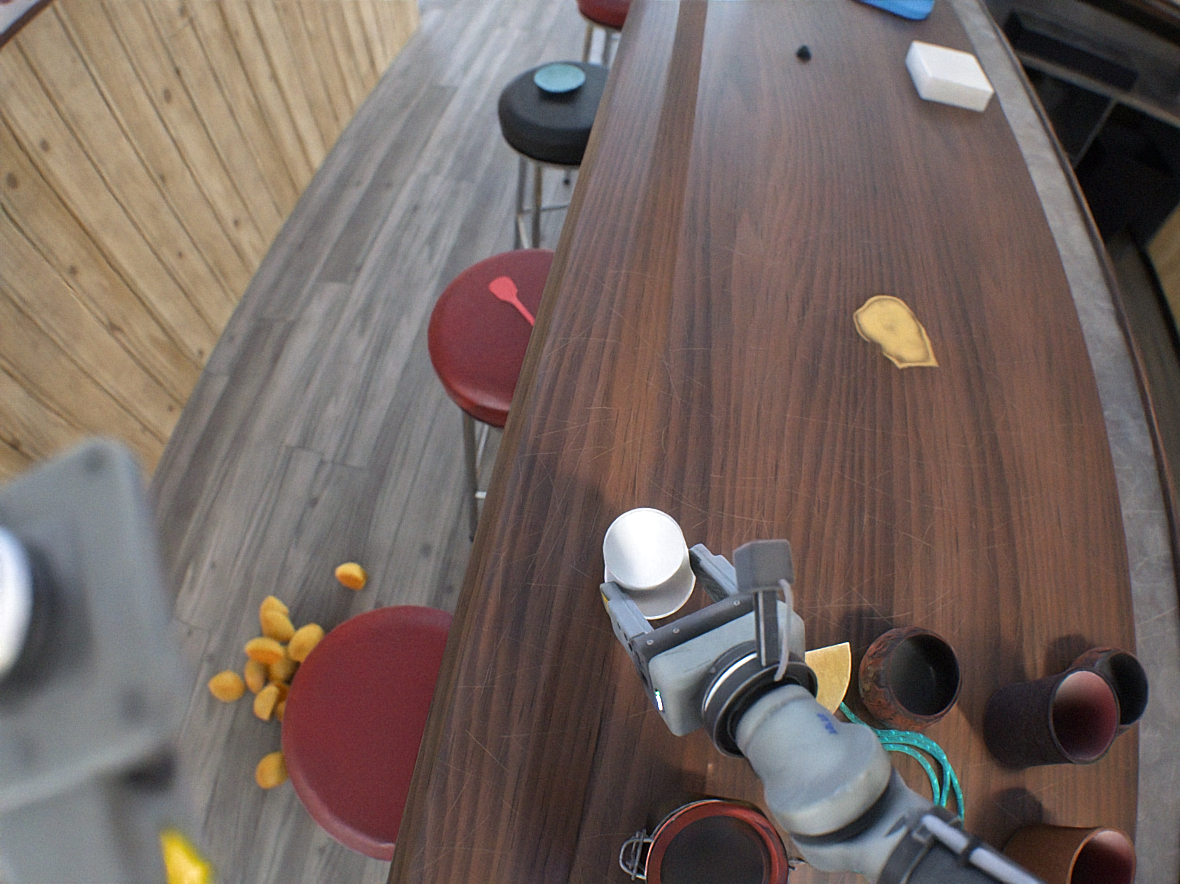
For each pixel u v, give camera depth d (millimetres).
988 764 456
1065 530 555
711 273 717
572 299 660
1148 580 547
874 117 871
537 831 440
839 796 238
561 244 733
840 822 236
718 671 333
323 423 1865
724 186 788
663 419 629
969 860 193
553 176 2348
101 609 87
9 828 70
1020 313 688
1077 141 1806
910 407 628
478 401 1023
